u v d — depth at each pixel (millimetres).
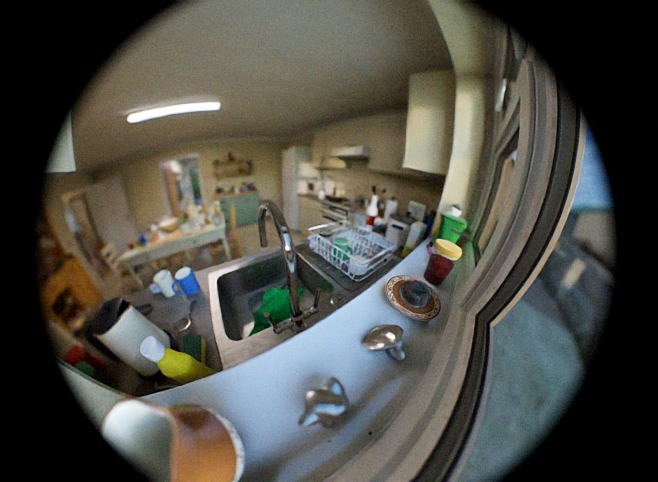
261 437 73
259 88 901
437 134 536
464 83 229
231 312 548
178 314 340
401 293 291
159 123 774
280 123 2135
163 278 395
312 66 643
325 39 345
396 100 1029
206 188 2753
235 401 106
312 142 2312
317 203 2340
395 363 172
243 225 3441
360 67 616
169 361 111
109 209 973
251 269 667
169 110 619
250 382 136
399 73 581
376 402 123
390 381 147
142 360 118
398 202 1796
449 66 296
